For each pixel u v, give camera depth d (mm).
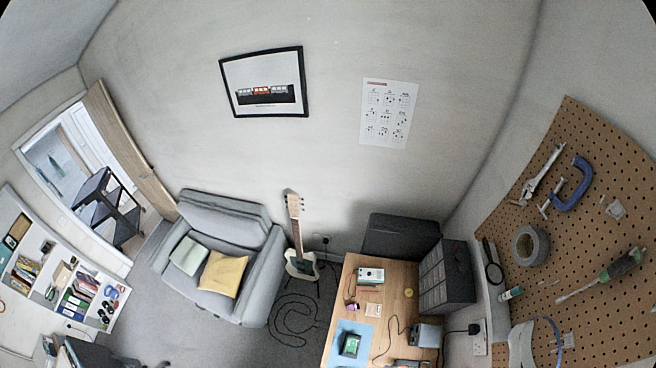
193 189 1501
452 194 871
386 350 658
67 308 532
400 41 471
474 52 408
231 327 1310
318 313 1437
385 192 983
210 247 1438
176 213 1793
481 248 519
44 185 519
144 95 813
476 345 436
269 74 641
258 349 1193
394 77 568
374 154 830
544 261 278
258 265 1216
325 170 972
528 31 263
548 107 293
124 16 397
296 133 845
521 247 365
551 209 285
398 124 696
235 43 567
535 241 297
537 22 222
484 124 572
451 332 610
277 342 1249
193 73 684
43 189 509
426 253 913
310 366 1110
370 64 556
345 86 638
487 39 358
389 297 845
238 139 947
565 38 149
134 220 1934
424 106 611
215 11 462
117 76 703
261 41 555
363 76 594
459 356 504
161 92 785
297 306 1484
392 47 493
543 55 255
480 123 576
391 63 534
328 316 1416
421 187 895
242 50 588
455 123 616
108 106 770
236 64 623
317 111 741
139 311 1235
